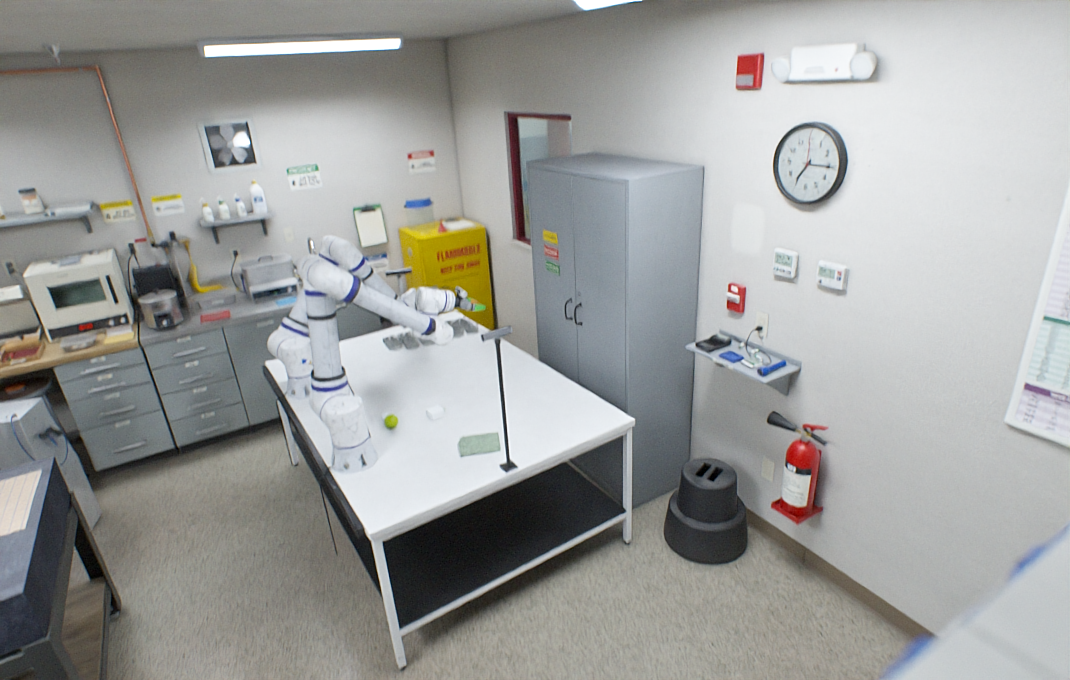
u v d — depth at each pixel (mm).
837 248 2423
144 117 4070
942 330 2156
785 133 2447
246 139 4445
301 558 3246
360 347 3881
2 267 3940
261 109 4402
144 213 4202
